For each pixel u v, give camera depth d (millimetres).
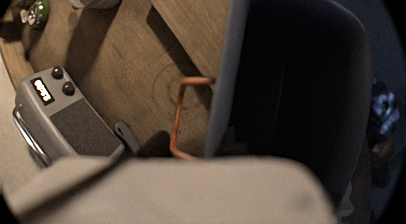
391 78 990
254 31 175
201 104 366
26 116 258
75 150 281
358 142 115
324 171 138
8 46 323
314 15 116
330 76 150
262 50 222
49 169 56
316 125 162
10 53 328
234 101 242
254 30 173
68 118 304
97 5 269
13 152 270
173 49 337
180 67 347
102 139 350
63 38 357
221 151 95
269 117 247
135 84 371
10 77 320
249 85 241
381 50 944
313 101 172
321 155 147
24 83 246
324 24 121
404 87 968
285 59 234
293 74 216
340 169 124
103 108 401
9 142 270
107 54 357
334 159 131
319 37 144
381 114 628
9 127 285
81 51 362
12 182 232
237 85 241
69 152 272
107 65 365
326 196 55
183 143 400
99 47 354
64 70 361
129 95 381
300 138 185
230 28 100
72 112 320
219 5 283
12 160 258
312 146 162
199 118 376
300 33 149
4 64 311
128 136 398
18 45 363
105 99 393
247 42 209
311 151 162
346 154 122
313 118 169
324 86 157
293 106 210
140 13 321
